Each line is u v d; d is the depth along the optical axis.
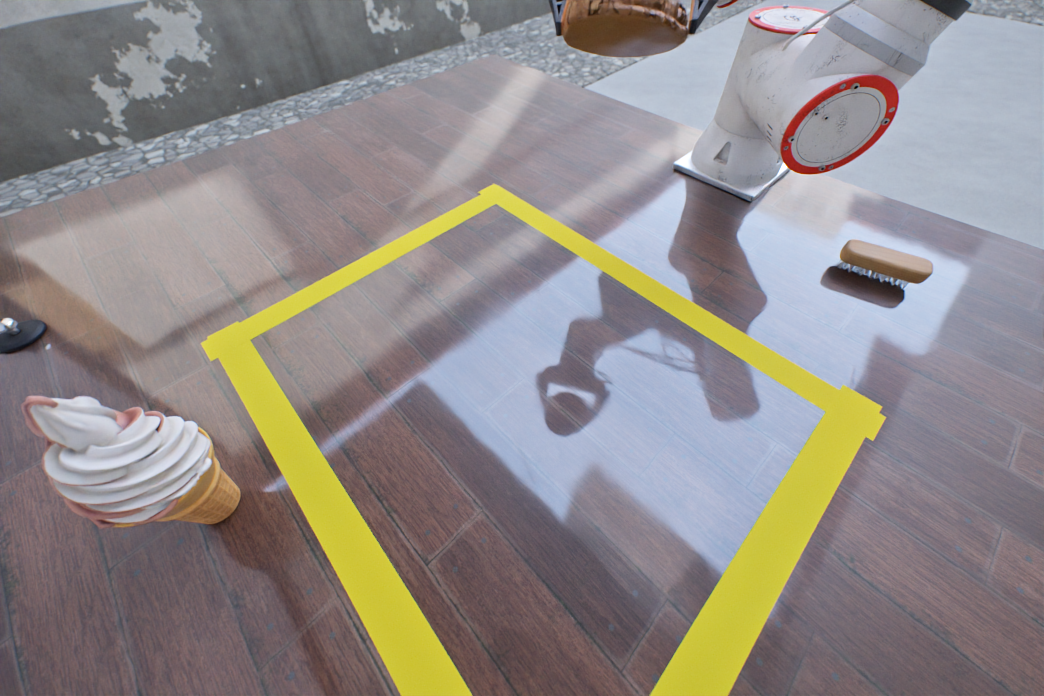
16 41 2.026
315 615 0.336
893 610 0.335
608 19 0.280
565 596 0.341
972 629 0.328
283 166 0.782
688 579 0.348
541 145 0.818
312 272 0.594
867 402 0.450
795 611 0.334
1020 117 2.544
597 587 0.345
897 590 0.343
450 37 3.517
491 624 0.330
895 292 0.552
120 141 2.453
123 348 0.512
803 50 0.513
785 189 0.709
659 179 0.734
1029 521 0.376
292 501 0.392
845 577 0.349
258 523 0.381
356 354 0.501
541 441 0.427
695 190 0.711
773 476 0.401
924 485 0.395
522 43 3.565
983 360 0.483
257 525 0.380
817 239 0.624
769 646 0.320
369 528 0.376
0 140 2.155
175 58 2.427
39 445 0.434
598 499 0.390
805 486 0.394
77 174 2.281
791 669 0.312
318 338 0.517
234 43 2.567
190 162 0.794
